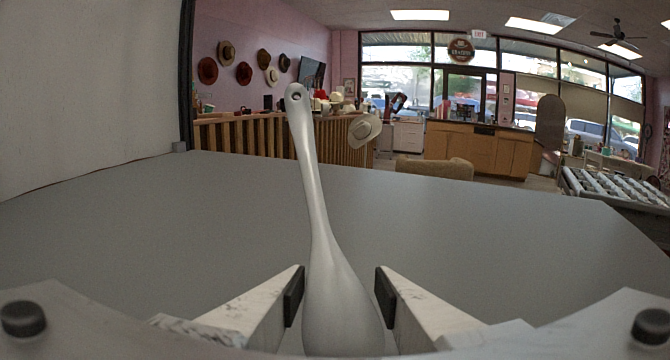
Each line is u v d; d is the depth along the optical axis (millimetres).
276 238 284
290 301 67
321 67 5480
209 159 694
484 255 237
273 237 286
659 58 1369
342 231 304
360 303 80
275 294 62
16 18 202
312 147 126
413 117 5736
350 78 6211
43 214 266
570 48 3567
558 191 3043
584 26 2368
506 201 389
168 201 376
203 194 416
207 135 1151
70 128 463
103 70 531
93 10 430
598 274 157
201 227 299
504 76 4629
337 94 3015
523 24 3447
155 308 157
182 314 158
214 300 179
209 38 2839
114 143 610
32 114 347
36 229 217
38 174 386
